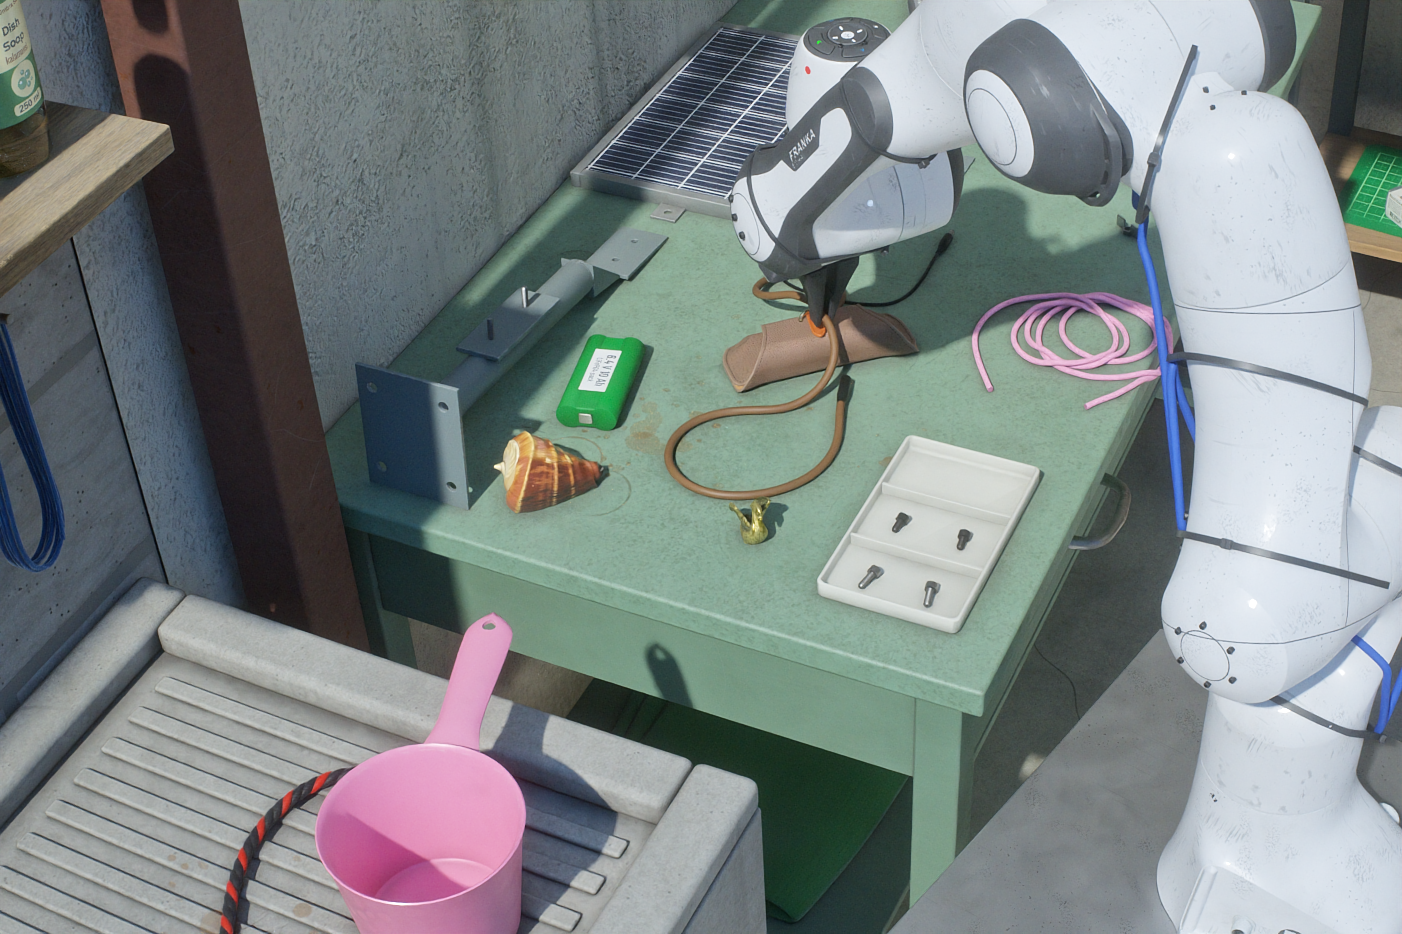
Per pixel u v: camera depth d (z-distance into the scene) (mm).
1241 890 1420
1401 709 2530
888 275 1999
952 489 1750
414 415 1738
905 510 1733
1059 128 1183
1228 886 1425
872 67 1415
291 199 1734
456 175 1972
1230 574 1217
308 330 1807
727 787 1450
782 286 1995
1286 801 1371
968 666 1595
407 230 1916
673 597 1674
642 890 1383
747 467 1792
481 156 2006
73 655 1586
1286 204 1157
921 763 1690
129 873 1454
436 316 1990
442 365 1929
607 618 1766
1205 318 1201
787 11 2425
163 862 1455
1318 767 1350
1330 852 1396
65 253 1489
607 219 2102
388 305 1919
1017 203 2084
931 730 1661
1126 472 2908
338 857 1362
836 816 2169
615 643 1781
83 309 1524
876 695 1672
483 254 2058
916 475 1767
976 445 1797
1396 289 3209
